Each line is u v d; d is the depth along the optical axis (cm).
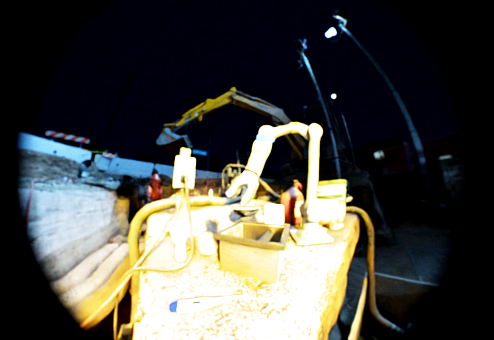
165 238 36.5
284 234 24.5
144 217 39.1
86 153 254.5
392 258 80.7
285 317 11.1
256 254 21.7
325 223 54.4
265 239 26.1
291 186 71.3
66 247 29.2
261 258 21.1
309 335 11.1
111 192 91.5
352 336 17.7
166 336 6.6
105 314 19.0
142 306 9.8
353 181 181.6
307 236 37.8
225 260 24.1
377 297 36.9
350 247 37.5
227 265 23.6
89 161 250.2
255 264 21.2
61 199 33.3
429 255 54.1
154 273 17.7
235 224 34.1
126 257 55.5
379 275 42.0
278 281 19.2
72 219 38.8
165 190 343.5
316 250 30.3
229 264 23.5
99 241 57.1
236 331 8.8
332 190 55.2
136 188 292.3
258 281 19.4
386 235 116.9
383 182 290.4
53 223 25.6
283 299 14.1
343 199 54.4
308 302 13.9
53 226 25.1
